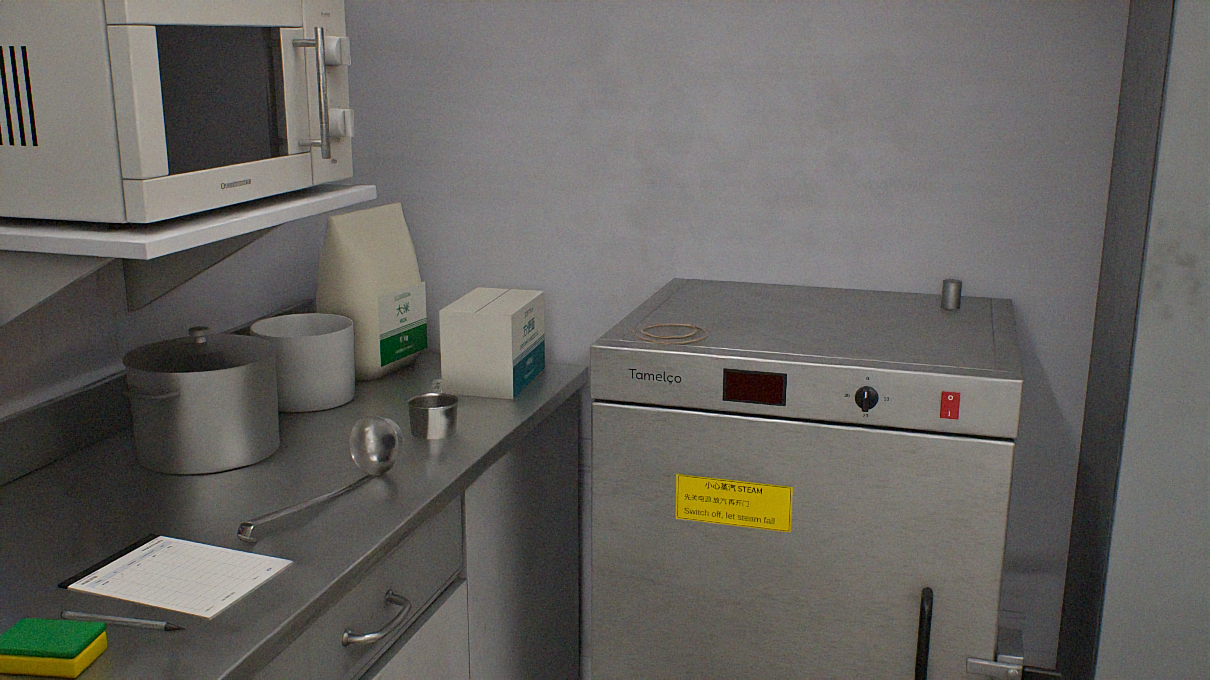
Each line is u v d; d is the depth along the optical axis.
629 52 2.090
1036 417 2.034
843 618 1.677
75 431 1.732
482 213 2.250
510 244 2.248
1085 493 1.900
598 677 1.823
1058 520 2.066
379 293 2.065
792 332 1.765
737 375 1.633
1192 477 1.551
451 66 2.196
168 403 1.619
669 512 1.718
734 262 2.126
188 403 1.619
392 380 2.106
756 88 2.039
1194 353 1.513
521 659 2.032
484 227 2.256
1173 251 1.491
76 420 1.732
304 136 1.561
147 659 1.160
